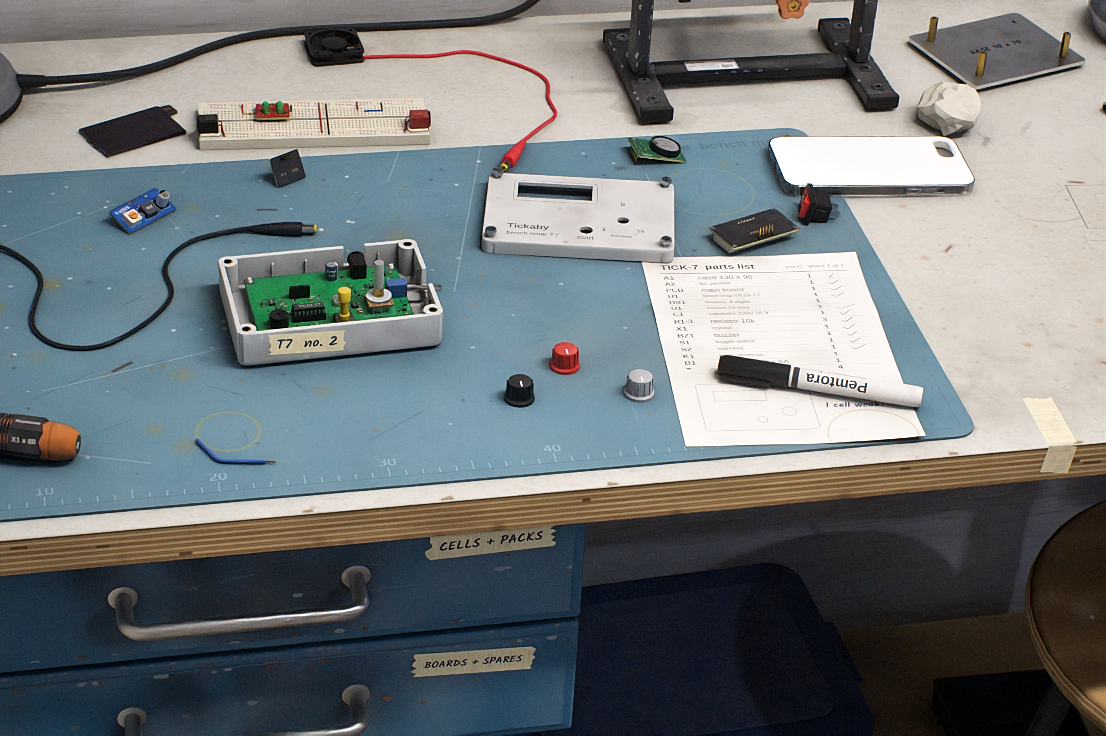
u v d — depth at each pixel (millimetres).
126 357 1477
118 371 1464
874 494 1447
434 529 1391
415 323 1484
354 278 1534
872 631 2319
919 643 2308
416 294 1540
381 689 1495
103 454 1395
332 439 1419
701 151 1722
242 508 1364
